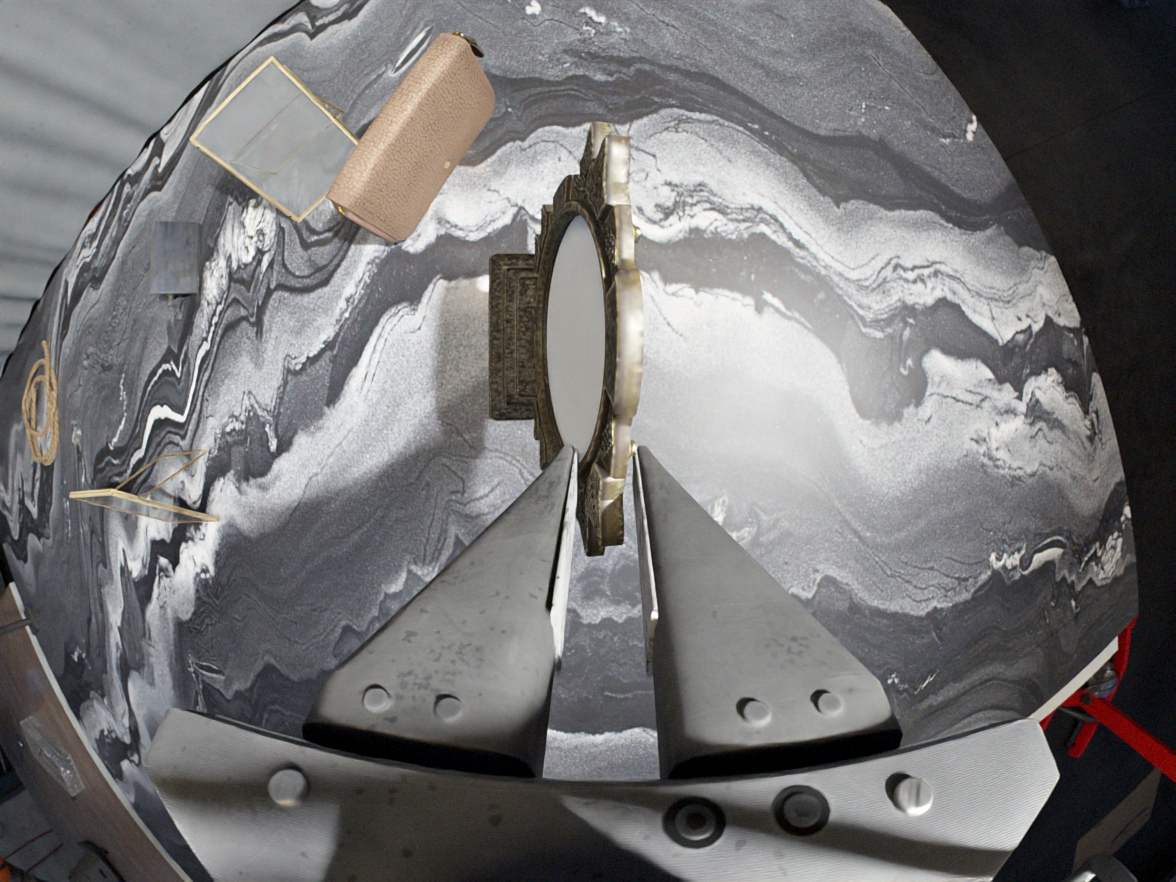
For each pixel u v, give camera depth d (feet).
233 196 1.595
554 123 1.435
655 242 1.427
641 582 0.396
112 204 1.705
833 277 1.368
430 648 0.266
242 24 1.442
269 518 1.647
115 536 1.801
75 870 2.725
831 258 1.364
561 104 1.428
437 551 1.568
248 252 1.596
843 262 1.360
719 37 1.346
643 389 1.459
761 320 1.405
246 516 1.662
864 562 1.409
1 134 0.889
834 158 1.336
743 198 1.385
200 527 1.702
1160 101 2.999
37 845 3.926
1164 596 3.625
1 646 3.102
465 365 1.518
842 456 1.400
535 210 1.462
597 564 1.508
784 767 0.209
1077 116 3.448
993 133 3.717
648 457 0.514
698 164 1.393
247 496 1.655
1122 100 3.217
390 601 1.603
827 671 0.237
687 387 1.444
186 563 1.730
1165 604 3.621
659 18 1.364
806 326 1.389
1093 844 3.795
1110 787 3.783
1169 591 3.605
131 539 1.780
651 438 1.466
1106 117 3.338
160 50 1.268
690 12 1.348
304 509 1.623
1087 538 1.279
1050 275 1.249
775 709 0.219
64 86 0.999
